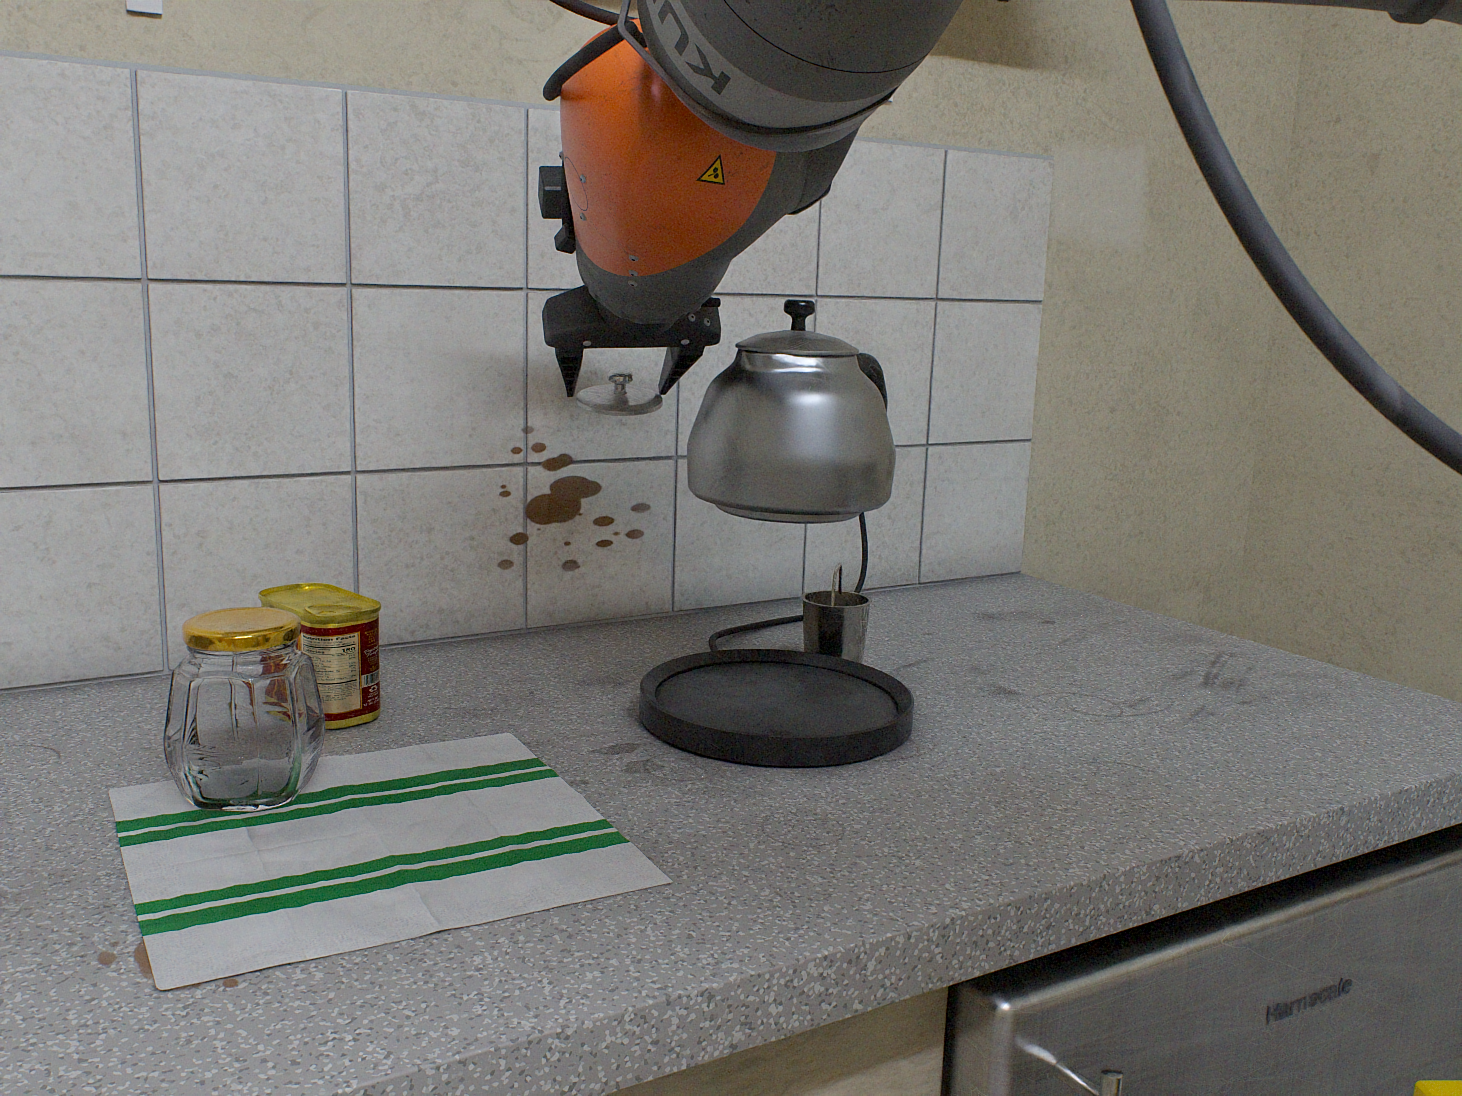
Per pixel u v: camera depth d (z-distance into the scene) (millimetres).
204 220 984
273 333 1025
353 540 1092
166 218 971
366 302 1057
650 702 930
